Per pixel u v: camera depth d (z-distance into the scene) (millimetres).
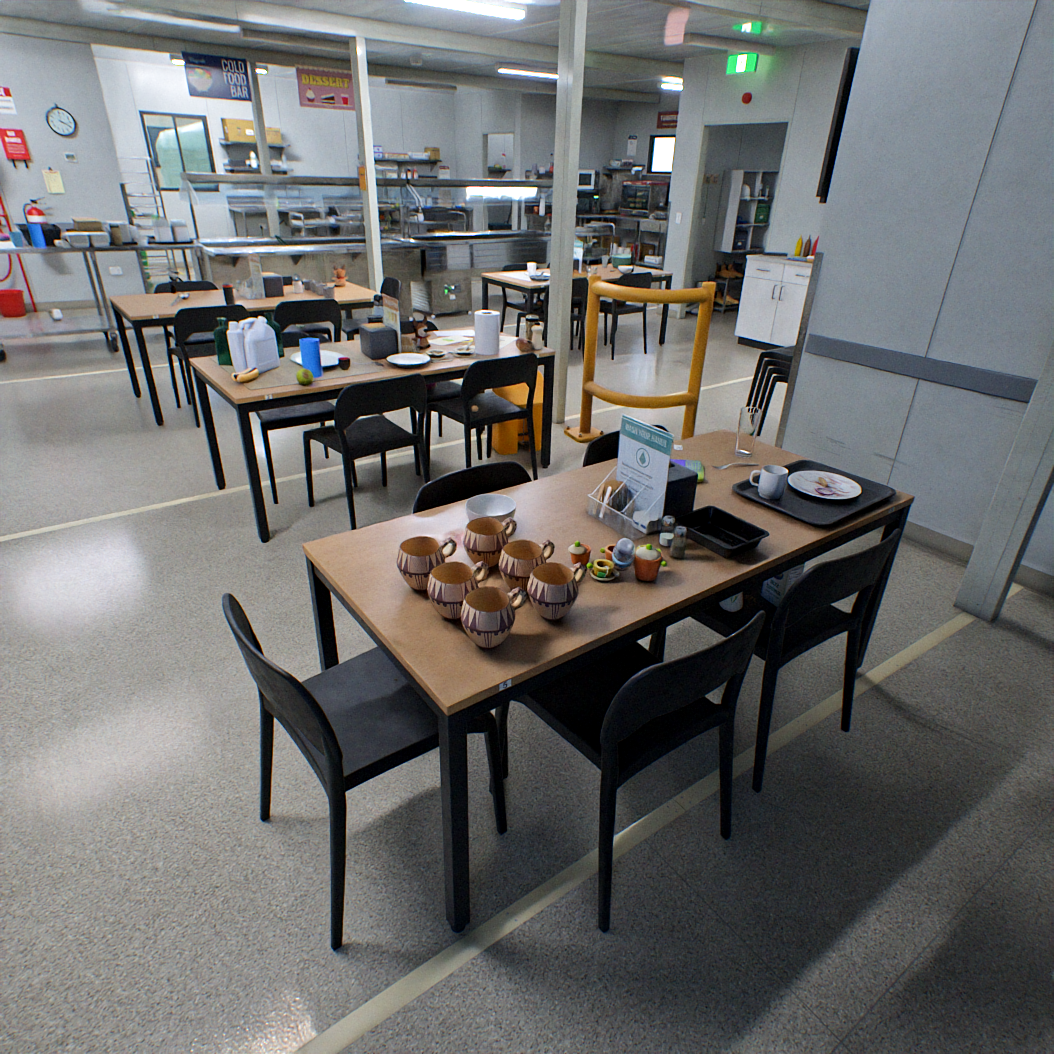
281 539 3475
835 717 2449
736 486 2327
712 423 5227
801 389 3923
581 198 12150
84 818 2012
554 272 4701
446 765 1476
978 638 2891
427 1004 1593
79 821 2003
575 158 4353
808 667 2688
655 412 5430
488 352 3917
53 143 7541
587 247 10255
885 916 1811
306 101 8339
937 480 3452
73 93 7486
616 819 2042
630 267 7009
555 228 4586
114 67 9929
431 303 8322
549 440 4294
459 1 5013
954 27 2965
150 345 6831
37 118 7400
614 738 1512
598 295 4458
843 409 3752
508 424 4458
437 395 4164
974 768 2265
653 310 9260
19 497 3814
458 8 5512
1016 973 1703
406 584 1776
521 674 1481
